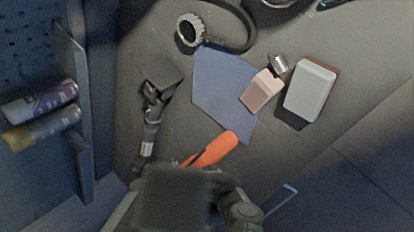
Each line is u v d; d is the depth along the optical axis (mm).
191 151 1053
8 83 830
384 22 463
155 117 981
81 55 761
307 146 681
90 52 972
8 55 772
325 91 545
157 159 1286
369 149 1651
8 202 1248
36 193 1348
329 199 2032
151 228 79
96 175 1691
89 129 1033
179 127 1029
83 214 2054
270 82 625
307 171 2042
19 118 817
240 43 667
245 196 207
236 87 742
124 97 1207
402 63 473
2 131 941
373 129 1580
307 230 2351
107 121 1354
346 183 1870
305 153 695
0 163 1042
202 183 82
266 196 880
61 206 1710
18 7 705
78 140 1149
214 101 828
